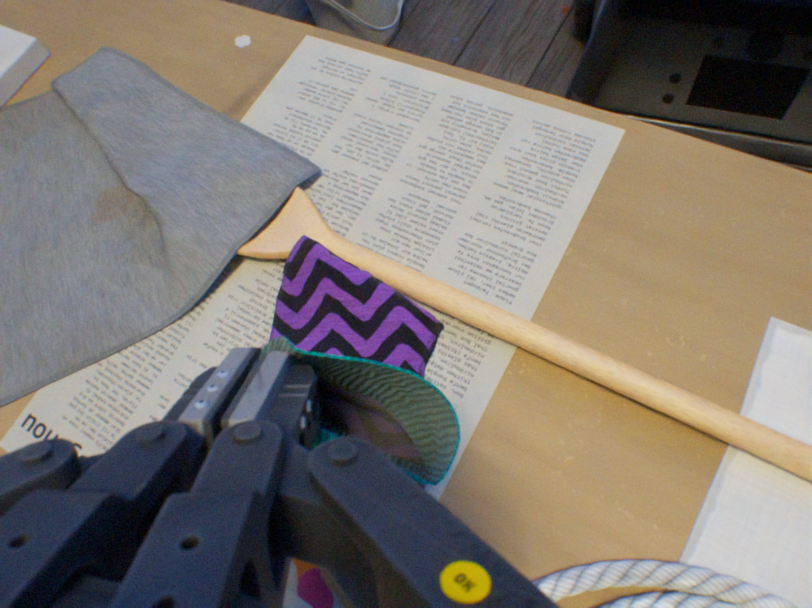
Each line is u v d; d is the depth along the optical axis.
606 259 0.250
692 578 0.187
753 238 0.242
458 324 0.249
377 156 0.294
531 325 0.230
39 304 0.294
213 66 0.346
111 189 0.318
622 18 0.440
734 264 0.238
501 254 0.259
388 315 0.244
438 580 0.065
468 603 0.062
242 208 0.282
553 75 1.404
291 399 0.117
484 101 0.296
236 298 0.274
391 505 0.078
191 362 0.265
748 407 0.214
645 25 0.470
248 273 0.279
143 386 0.264
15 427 0.267
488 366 0.239
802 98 0.469
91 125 0.330
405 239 0.271
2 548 0.065
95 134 0.326
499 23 1.509
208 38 0.358
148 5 0.384
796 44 0.436
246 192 0.285
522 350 0.240
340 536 0.087
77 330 0.282
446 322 0.250
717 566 0.195
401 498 0.079
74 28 0.389
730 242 0.243
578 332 0.239
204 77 0.344
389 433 0.186
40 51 0.374
